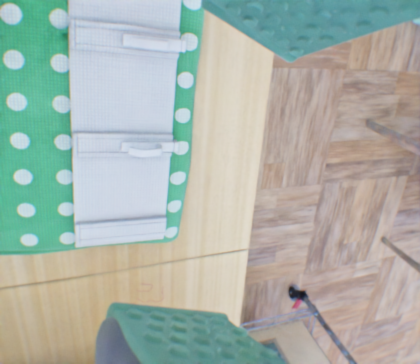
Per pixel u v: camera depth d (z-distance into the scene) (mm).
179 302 489
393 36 1321
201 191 430
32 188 319
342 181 1526
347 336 2017
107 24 279
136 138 323
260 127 423
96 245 368
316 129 1370
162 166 349
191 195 427
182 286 479
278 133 1319
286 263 1611
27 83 284
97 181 333
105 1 277
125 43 285
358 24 63
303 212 1522
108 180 336
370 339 2119
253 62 387
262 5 65
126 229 356
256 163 441
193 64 329
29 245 341
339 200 1566
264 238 1505
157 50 299
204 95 383
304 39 72
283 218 1497
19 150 302
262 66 393
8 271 386
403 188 1677
